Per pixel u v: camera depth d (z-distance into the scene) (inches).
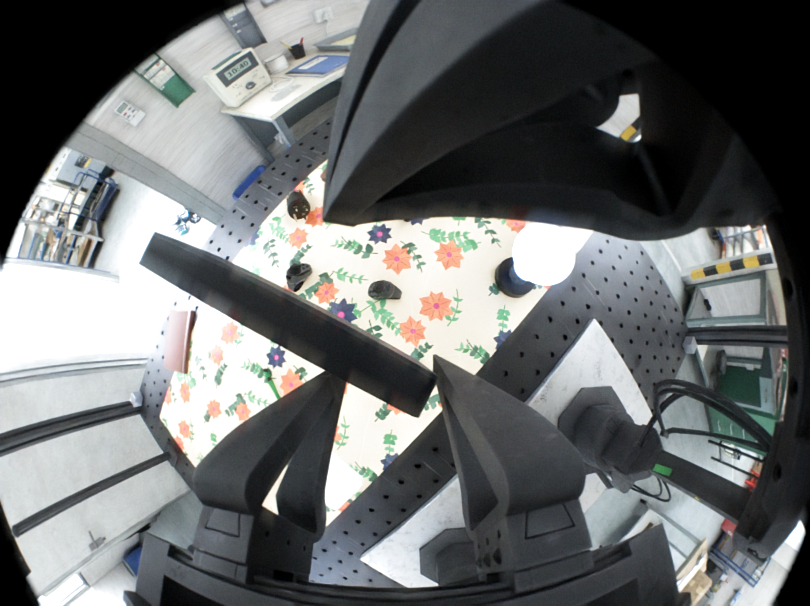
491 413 2.43
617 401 16.37
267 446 2.17
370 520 19.83
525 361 17.42
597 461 14.24
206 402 19.09
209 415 19.25
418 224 16.28
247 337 18.05
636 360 16.76
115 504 25.90
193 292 2.66
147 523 51.76
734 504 3.17
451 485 18.26
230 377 18.61
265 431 2.40
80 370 20.13
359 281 17.12
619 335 16.59
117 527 24.38
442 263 16.67
